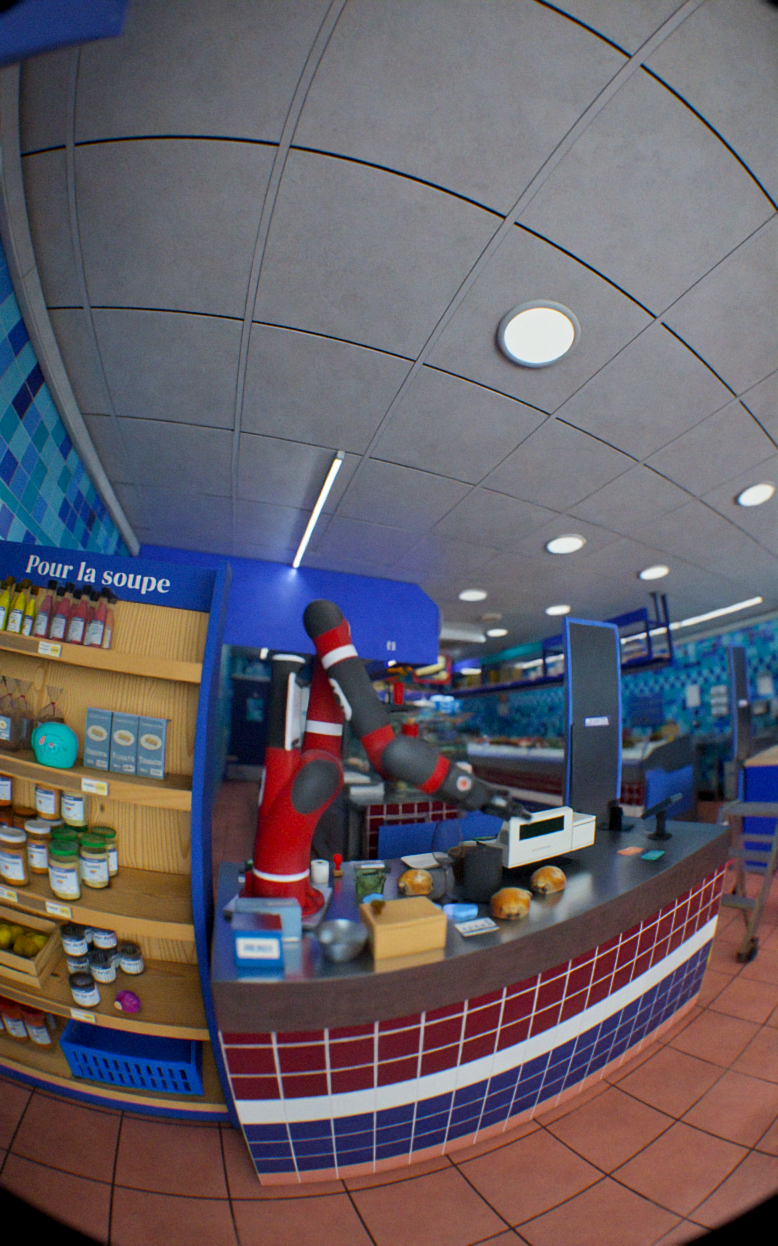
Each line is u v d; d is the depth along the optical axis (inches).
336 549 108.64
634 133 14.13
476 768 215.57
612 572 117.02
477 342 44.39
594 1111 15.25
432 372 50.07
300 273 34.70
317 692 42.41
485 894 32.05
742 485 64.12
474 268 33.78
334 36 8.53
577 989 24.61
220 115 14.84
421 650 127.11
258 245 30.40
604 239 27.07
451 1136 14.42
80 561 40.01
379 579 128.67
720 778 163.41
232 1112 15.40
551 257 30.92
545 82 11.70
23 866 20.63
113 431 57.50
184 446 64.27
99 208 20.46
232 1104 16.06
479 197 25.30
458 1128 15.11
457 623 182.85
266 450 67.21
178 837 36.65
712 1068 13.95
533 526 92.11
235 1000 16.40
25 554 36.96
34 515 45.57
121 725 33.70
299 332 43.19
